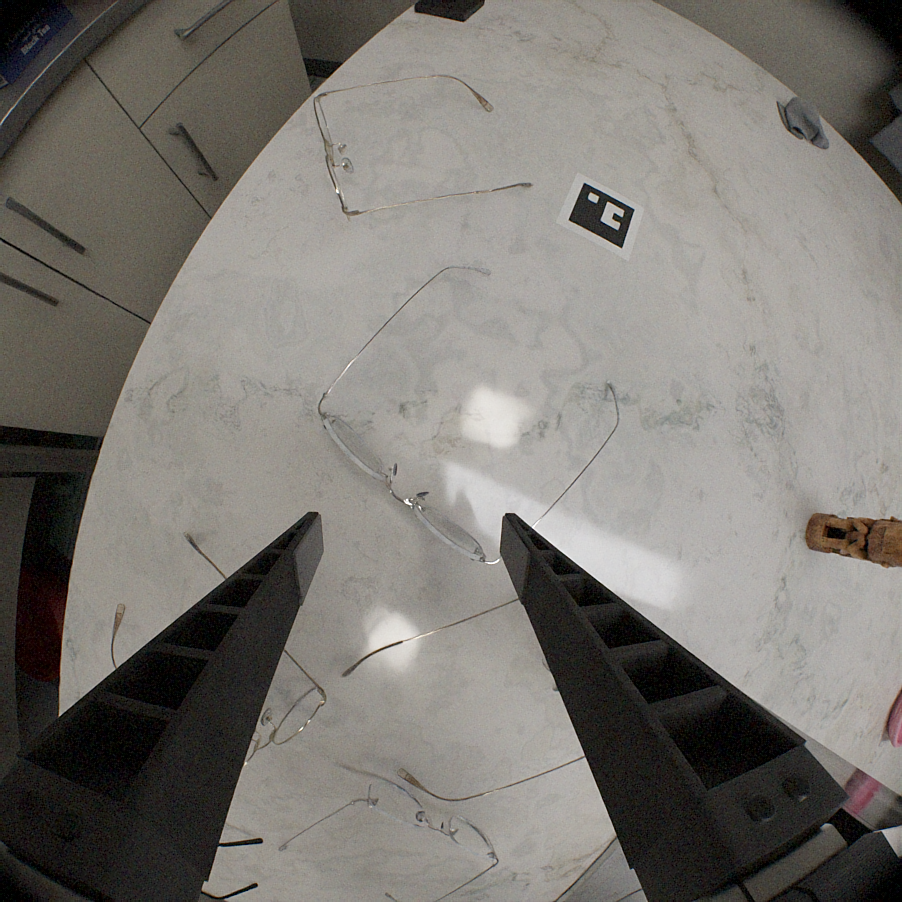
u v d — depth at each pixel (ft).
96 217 1.352
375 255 0.799
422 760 0.782
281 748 0.761
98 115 0.975
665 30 0.896
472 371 0.807
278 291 0.784
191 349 0.769
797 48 1.205
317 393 0.786
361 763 0.773
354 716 0.775
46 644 2.568
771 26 1.176
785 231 0.886
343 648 0.778
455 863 0.778
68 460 1.736
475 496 0.802
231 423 0.773
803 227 0.896
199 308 0.772
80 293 1.508
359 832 0.765
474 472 0.803
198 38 1.125
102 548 0.742
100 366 1.907
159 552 0.755
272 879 0.739
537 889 0.790
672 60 0.887
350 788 0.769
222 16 1.123
